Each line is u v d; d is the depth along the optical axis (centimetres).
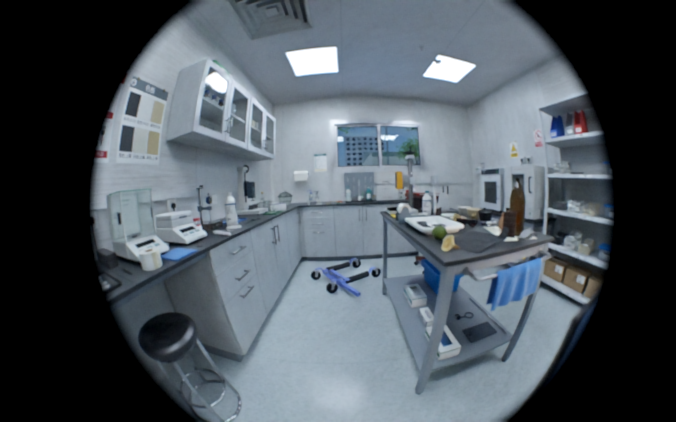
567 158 120.1
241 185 192.6
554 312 89.2
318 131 325.6
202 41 95.8
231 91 130.4
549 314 90.8
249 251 125.9
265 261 152.7
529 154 186.8
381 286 209.5
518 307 119.9
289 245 227.9
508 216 72.0
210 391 56.3
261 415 52.3
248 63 174.3
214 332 86.6
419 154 337.0
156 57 54.4
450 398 60.6
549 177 133.3
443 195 154.1
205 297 83.7
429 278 160.4
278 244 189.5
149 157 76.9
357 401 69.8
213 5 65.6
